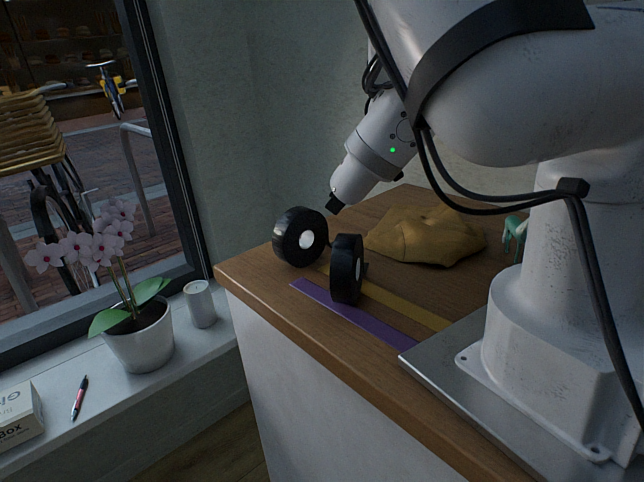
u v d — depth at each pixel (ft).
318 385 1.628
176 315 3.899
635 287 0.906
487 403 1.095
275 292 1.744
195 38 3.367
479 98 0.636
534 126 0.629
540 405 1.012
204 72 3.496
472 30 0.610
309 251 1.896
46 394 3.133
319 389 1.634
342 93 2.969
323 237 1.933
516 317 1.024
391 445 1.351
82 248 2.661
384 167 1.567
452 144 0.731
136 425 4.100
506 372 1.079
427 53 0.675
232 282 1.873
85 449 3.821
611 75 0.629
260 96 3.804
